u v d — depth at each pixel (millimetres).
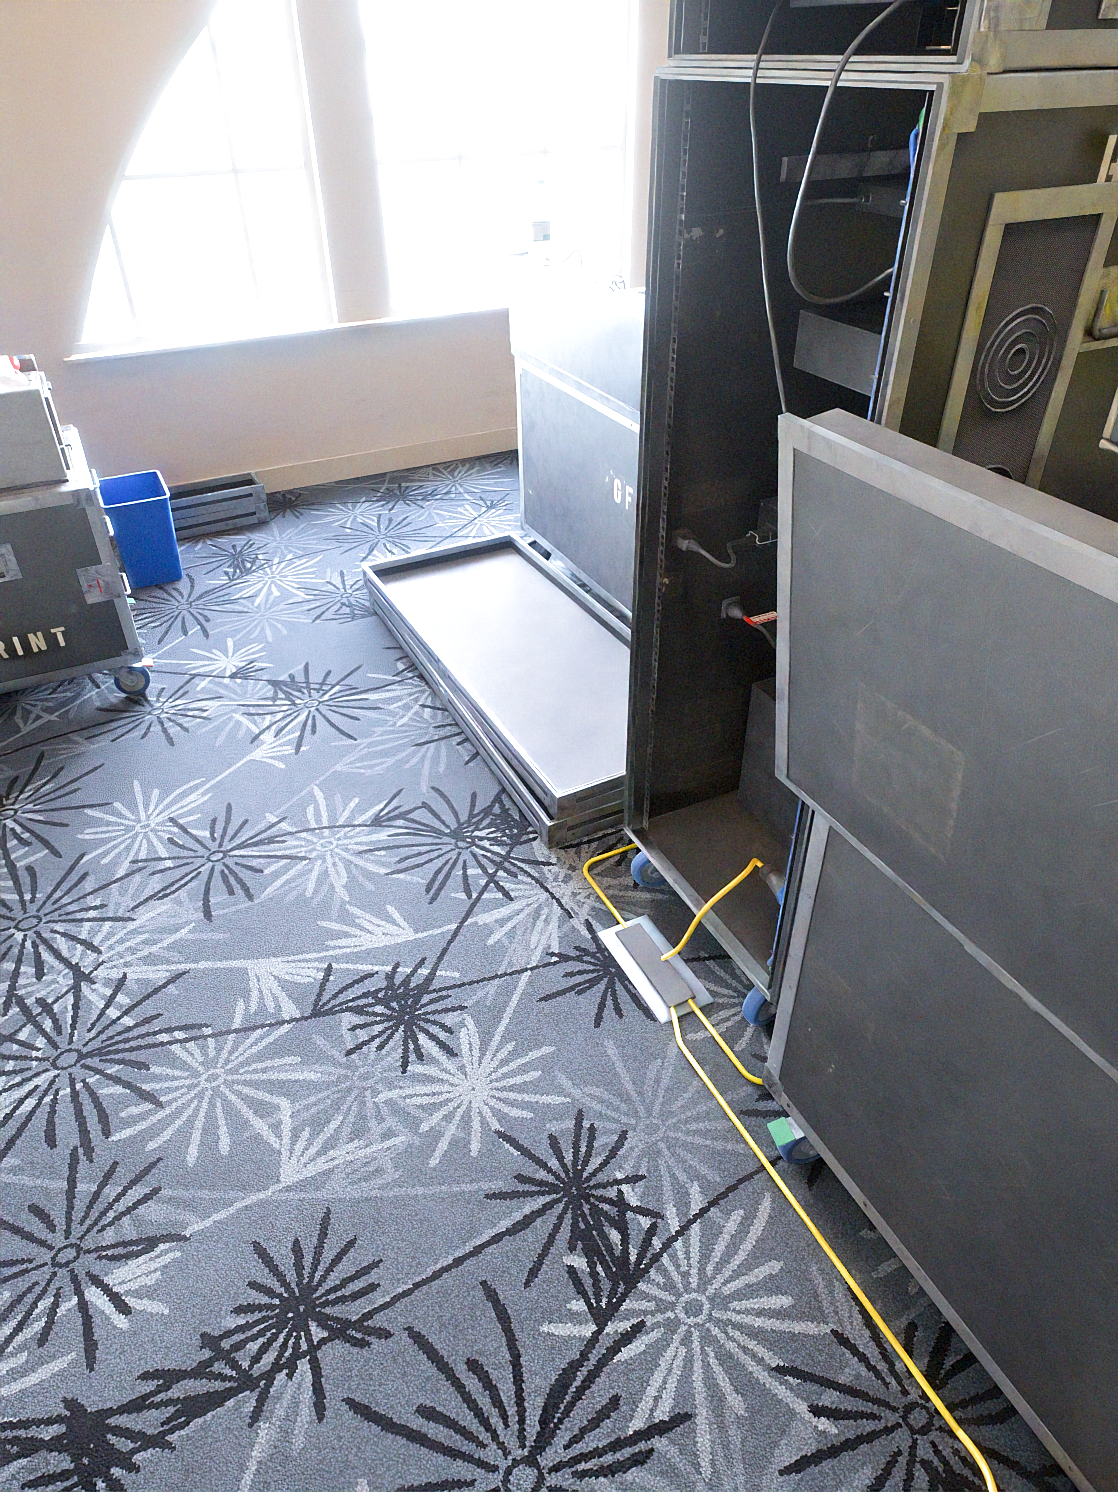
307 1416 1339
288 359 3867
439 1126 1694
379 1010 1899
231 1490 1272
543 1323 1432
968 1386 1357
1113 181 1085
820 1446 1302
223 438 3916
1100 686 695
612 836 2303
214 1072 1790
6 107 3099
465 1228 1548
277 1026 1872
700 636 1910
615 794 2281
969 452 1209
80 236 3360
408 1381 1372
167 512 3287
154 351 3623
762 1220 1551
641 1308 1447
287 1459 1299
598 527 2901
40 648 2589
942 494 760
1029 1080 1041
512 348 3089
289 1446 1311
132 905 2141
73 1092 1760
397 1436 1318
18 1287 1484
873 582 881
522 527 3427
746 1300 1454
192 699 2813
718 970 1968
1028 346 1158
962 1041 1123
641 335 2396
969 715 833
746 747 2076
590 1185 1603
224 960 2009
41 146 3187
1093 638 684
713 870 1999
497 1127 1691
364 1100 1738
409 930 2069
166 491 3292
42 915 2120
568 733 2478
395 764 2545
